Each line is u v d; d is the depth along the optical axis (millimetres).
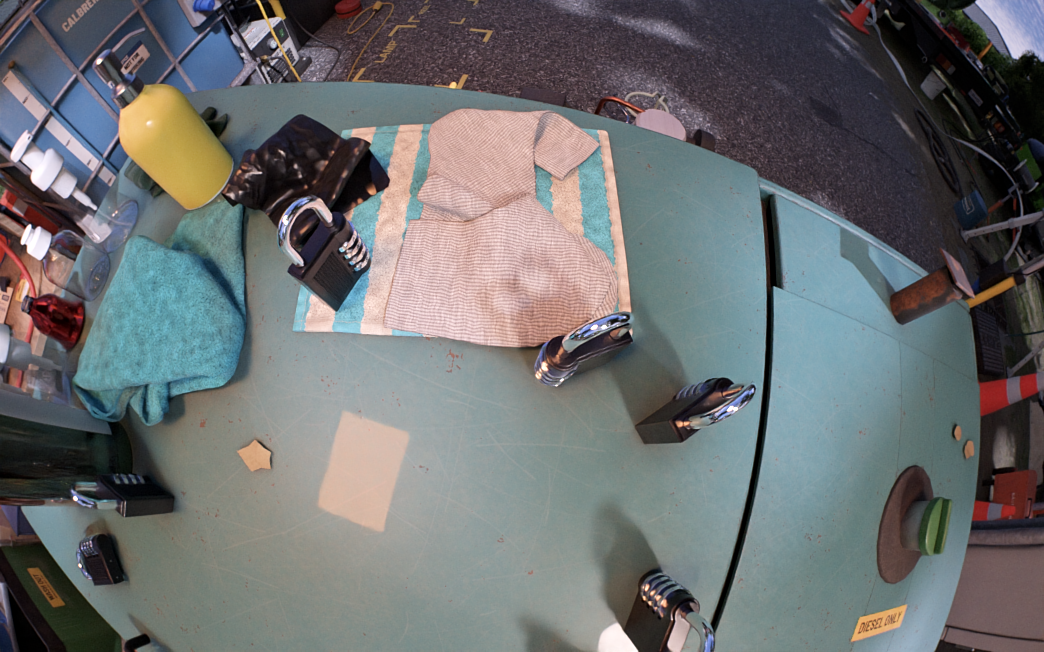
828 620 209
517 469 257
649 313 289
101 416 227
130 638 189
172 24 776
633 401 270
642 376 275
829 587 221
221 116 364
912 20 1787
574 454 260
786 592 226
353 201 312
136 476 231
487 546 242
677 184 325
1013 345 1238
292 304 293
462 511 249
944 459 243
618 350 229
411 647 217
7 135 347
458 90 362
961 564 188
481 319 277
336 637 217
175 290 249
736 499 245
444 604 228
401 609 226
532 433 264
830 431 267
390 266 297
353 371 278
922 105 2029
